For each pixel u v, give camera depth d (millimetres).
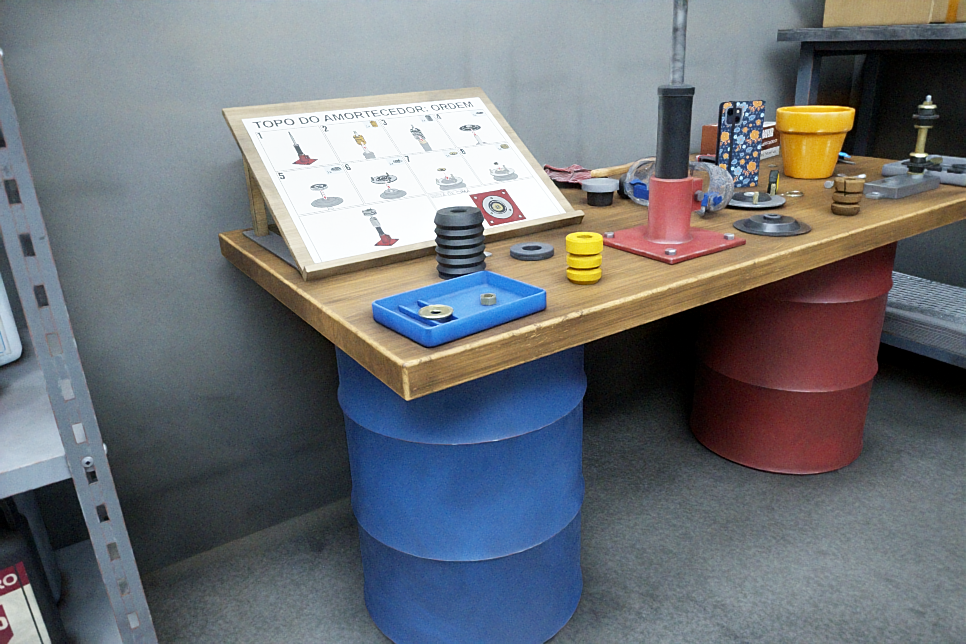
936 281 2034
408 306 789
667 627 1151
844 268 1356
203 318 1245
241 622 1199
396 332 733
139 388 1218
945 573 1232
